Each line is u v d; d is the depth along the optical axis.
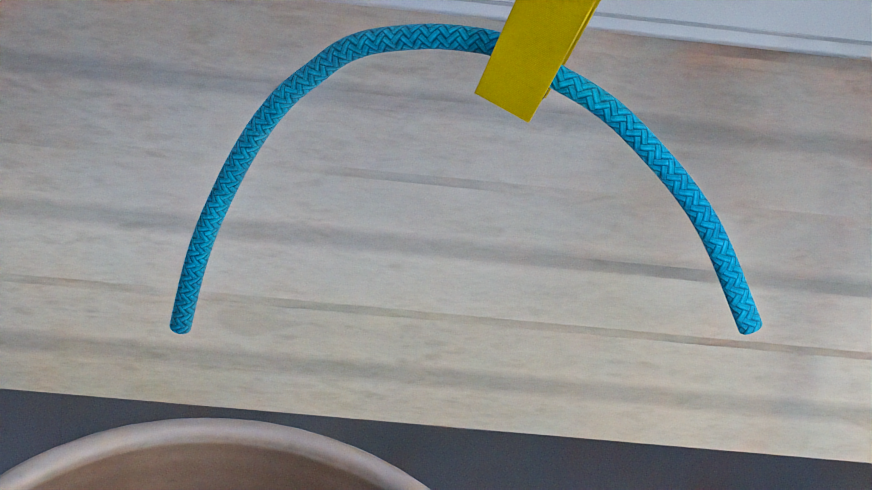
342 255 0.680
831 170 0.666
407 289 0.689
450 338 0.703
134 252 0.676
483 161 0.660
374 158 0.658
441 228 0.676
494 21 0.629
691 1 0.579
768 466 0.618
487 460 0.604
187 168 0.658
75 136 0.649
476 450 0.606
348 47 0.477
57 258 0.677
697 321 0.701
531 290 0.691
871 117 0.656
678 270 0.689
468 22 0.629
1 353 0.699
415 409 0.720
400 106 0.647
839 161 0.664
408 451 0.602
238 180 0.509
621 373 0.715
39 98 0.640
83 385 0.709
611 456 0.612
